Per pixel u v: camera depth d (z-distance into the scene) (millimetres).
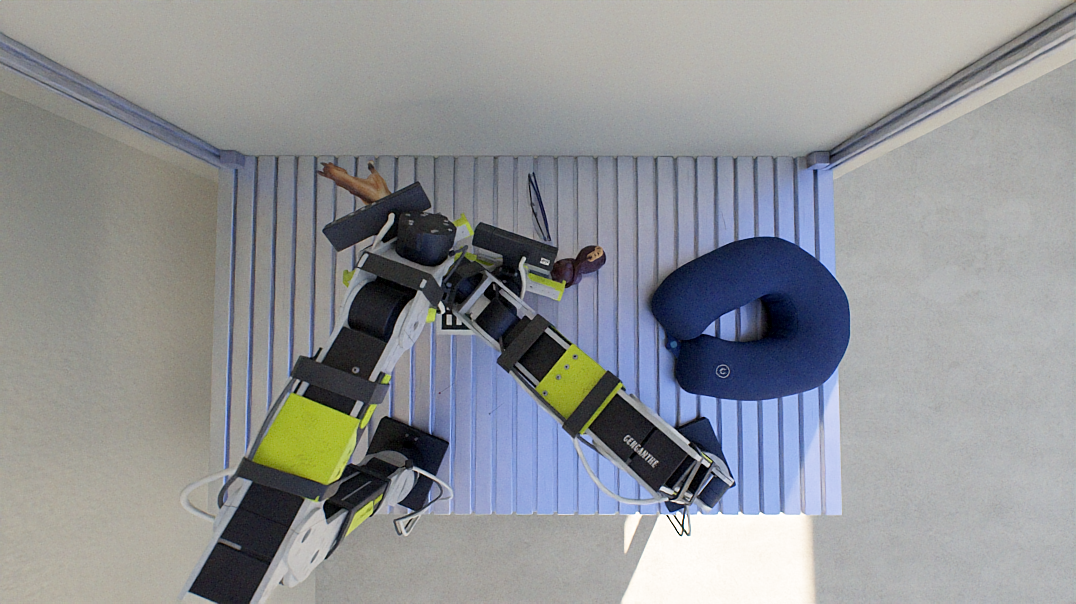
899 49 490
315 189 807
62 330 708
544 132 705
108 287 784
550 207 798
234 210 803
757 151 781
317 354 377
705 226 796
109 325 784
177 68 529
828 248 794
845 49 490
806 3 420
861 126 681
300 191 799
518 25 452
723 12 432
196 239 984
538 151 782
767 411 782
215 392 784
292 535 327
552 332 467
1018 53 466
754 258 688
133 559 821
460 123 673
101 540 763
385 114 645
